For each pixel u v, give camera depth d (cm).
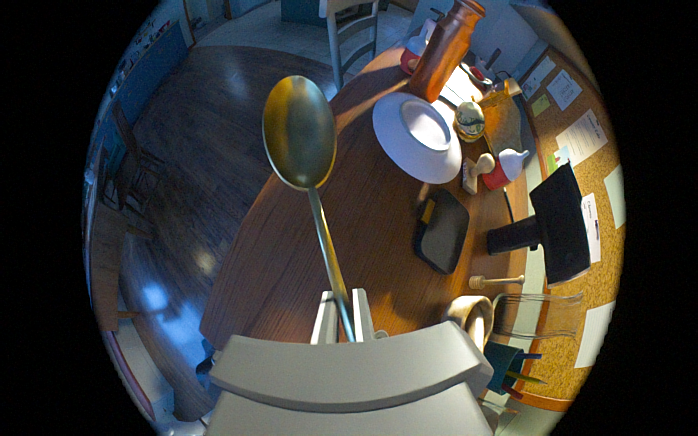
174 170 87.1
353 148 26.2
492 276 25.6
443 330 5.0
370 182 25.3
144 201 73.2
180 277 73.4
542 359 11.0
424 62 25.3
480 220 27.8
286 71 125.3
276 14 167.4
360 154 26.2
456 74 39.4
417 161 21.8
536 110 31.6
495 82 53.7
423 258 22.8
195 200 87.3
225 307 17.8
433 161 21.9
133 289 51.0
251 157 101.3
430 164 21.9
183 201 84.8
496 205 29.8
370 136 27.3
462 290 23.9
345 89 29.3
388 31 182.2
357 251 22.7
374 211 24.4
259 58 127.3
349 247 22.7
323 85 125.8
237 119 106.1
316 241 22.2
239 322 17.8
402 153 21.8
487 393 19.5
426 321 21.9
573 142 14.0
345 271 21.9
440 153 22.1
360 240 23.1
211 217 87.7
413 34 45.4
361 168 25.6
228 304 18.0
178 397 38.8
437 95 30.7
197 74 113.0
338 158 25.4
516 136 25.3
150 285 61.8
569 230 8.9
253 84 116.7
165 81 103.8
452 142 23.4
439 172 22.3
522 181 35.5
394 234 24.1
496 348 16.7
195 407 43.5
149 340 45.7
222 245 85.8
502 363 13.3
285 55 132.1
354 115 27.9
